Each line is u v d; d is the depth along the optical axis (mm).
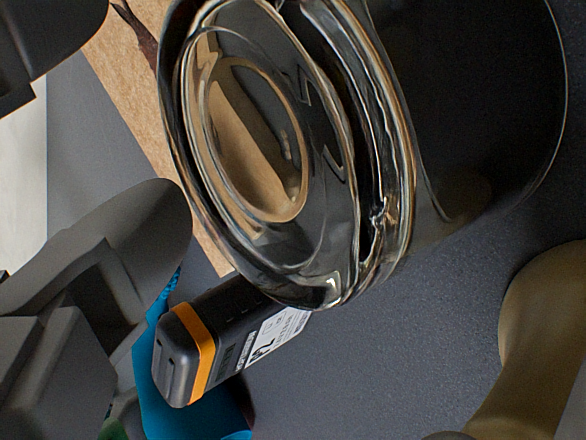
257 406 369
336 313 252
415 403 231
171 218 136
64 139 485
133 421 463
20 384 92
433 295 199
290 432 343
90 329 107
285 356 309
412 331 215
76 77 402
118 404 487
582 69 131
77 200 527
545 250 157
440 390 216
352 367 259
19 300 107
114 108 368
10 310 105
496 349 185
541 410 117
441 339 204
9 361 93
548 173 147
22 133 509
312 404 305
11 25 95
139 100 308
